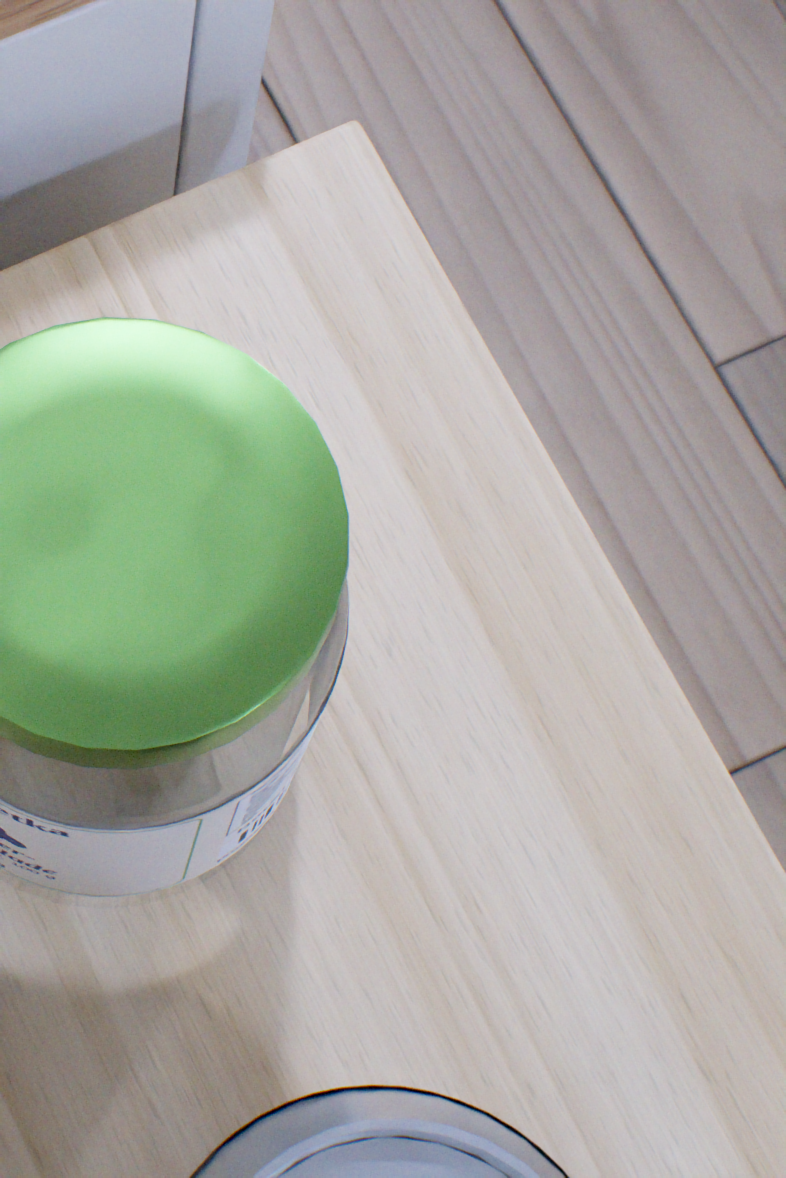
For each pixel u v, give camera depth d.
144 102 0.525
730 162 1.391
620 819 0.465
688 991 0.455
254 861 0.463
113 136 0.533
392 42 1.417
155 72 0.515
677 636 1.304
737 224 1.378
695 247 1.374
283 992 0.456
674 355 1.354
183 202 0.507
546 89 1.407
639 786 0.467
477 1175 0.338
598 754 0.469
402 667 0.475
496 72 1.410
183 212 0.506
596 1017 0.454
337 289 0.500
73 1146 0.447
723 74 1.408
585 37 1.417
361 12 1.423
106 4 0.479
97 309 0.499
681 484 1.330
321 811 0.466
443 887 0.461
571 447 1.338
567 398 1.347
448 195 1.386
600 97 1.404
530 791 0.467
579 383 1.349
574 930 0.459
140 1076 0.451
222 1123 0.448
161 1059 0.452
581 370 1.352
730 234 1.377
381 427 0.491
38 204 0.548
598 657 0.475
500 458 0.488
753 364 1.352
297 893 0.461
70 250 0.504
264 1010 0.455
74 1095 0.450
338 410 0.492
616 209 1.382
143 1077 0.451
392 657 0.476
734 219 1.379
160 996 0.456
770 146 1.393
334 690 0.474
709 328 1.359
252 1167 0.340
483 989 0.455
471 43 1.416
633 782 0.467
